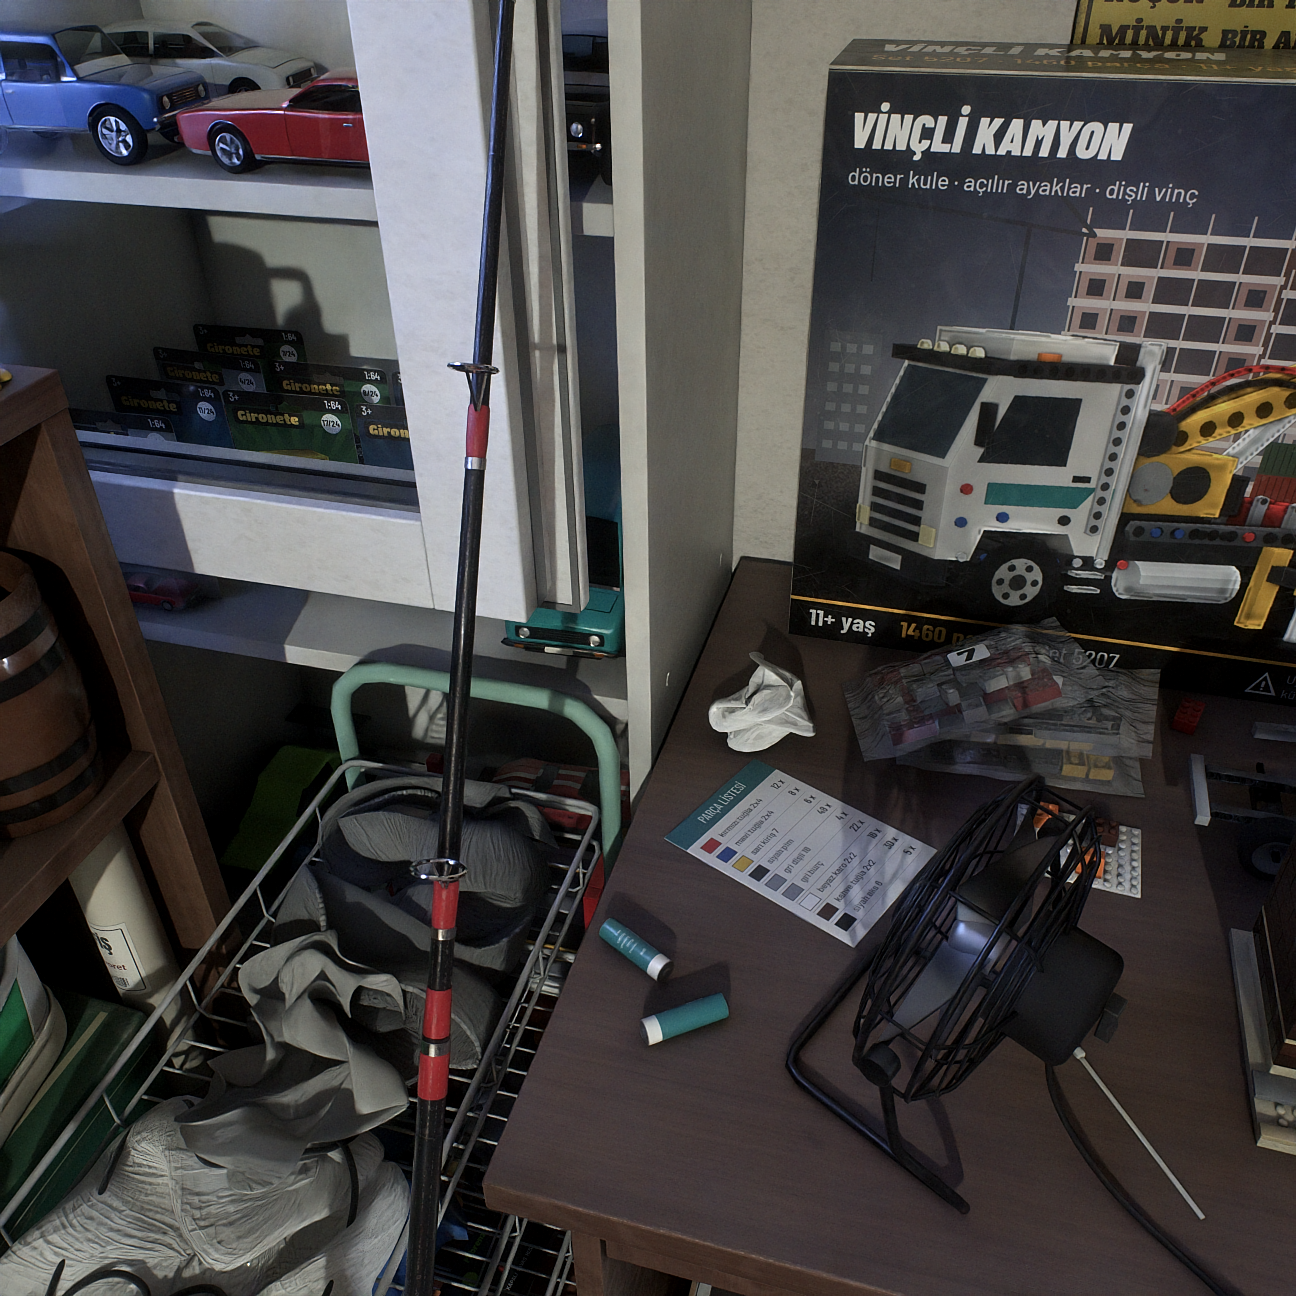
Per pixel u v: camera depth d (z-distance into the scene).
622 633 0.844
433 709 1.289
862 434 0.840
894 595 0.910
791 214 0.893
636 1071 0.620
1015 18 0.780
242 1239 0.606
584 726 0.817
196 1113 0.658
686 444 0.816
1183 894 0.719
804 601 0.936
